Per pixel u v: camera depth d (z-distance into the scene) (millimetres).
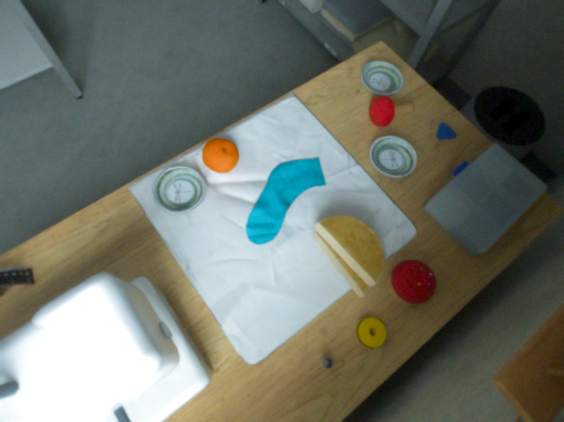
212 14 1897
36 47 1464
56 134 1563
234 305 610
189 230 656
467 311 766
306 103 784
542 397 299
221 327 596
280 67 1787
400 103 801
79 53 1742
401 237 677
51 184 1473
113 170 1515
